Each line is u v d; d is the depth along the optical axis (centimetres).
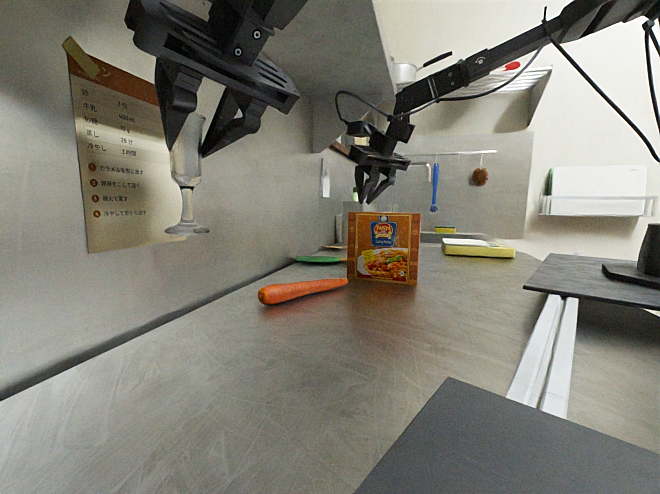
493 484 12.2
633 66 130.0
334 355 29.6
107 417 21.0
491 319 39.5
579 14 43.7
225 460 17.6
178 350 30.3
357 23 48.0
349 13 45.5
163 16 22.2
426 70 152.0
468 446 14.1
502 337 34.2
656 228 45.2
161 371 26.6
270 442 18.9
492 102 145.9
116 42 31.0
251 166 56.0
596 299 37.6
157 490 15.8
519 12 138.5
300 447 18.5
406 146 159.1
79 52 27.7
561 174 138.0
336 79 69.7
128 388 24.2
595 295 38.0
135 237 33.9
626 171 131.5
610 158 136.1
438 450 13.8
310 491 15.8
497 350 31.1
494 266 73.1
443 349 31.2
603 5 44.4
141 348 30.6
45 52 25.4
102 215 30.4
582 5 43.2
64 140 27.0
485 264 75.3
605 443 14.5
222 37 25.9
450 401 17.2
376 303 45.1
